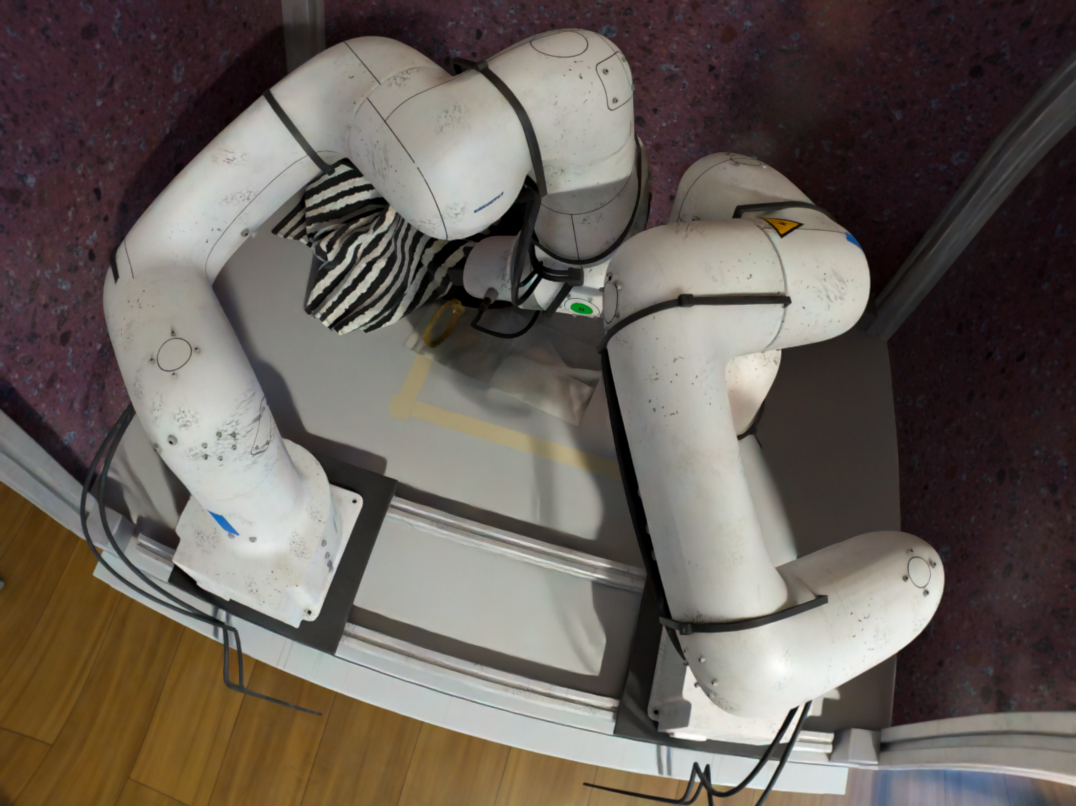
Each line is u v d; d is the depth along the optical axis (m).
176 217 0.337
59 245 0.418
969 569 0.510
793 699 0.273
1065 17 0.454
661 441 0.296
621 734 0.492
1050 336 0.470
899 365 0.773
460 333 0.716
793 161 0.682
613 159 0.364
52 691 1.027
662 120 0.690
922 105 0.558
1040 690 0.378
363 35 0.670
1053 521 0.416
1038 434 0.461
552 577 0.587
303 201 0.791
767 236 0.321
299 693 1.153
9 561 1.145
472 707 0.515
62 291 0.438
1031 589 0.418
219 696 1.112
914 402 0.712
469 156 0.293
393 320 0.704
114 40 0.397
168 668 1.116
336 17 0.651
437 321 0.720
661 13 0.574
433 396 0.670
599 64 0.307
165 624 1.165
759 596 0.269
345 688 0.506
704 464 0.281
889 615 0.283
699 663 0.291
